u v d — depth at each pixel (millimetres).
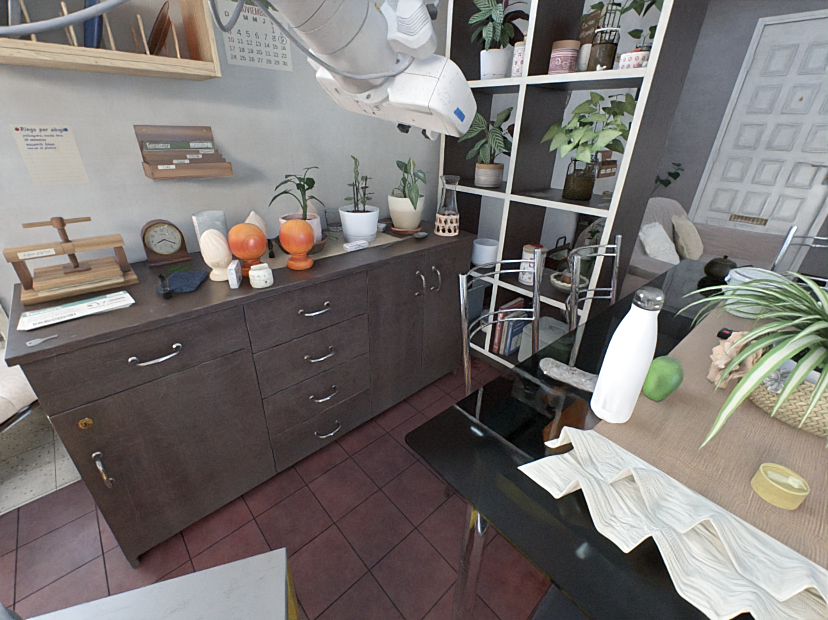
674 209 2562
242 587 543
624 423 682
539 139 1684
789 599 430
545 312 2745
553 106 1669
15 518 1246
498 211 2665
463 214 2172
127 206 1210
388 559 1158
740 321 1066
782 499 528
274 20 303
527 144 1633
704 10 1283
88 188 1130
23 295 954
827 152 3077
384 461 1494
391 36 344
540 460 601
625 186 1349
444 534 1233
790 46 3063
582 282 1758
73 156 1082
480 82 1628
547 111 1651
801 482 539
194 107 1240
